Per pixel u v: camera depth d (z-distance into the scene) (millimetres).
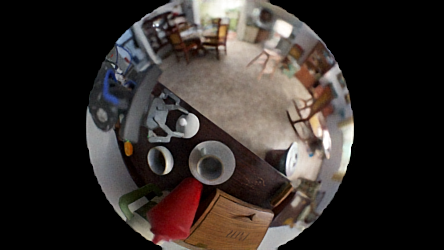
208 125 257
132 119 62
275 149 1003
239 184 216
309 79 1132
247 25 1168
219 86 1292
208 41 1088
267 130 1142
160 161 215
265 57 1033
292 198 263
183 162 229
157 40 834
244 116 1180
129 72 162
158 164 203
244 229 92
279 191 201
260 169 228
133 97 58
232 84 1310
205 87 1283
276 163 741
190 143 243
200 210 140
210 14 1323
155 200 107
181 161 229
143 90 70
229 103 1221
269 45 2160
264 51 824
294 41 632
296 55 996
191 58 1519
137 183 151
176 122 257
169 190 183
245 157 237
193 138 247
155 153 206
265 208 177
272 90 1330
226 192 209
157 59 1368
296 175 945
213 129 255
